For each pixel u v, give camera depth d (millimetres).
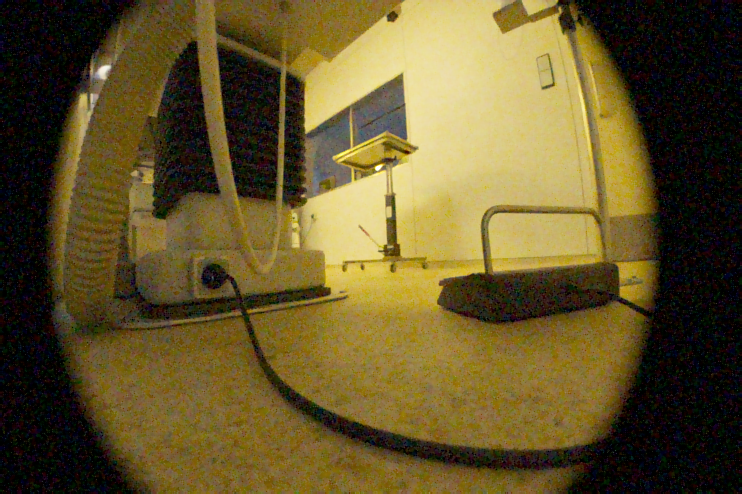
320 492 108
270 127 654
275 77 672
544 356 238
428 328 377
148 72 339
